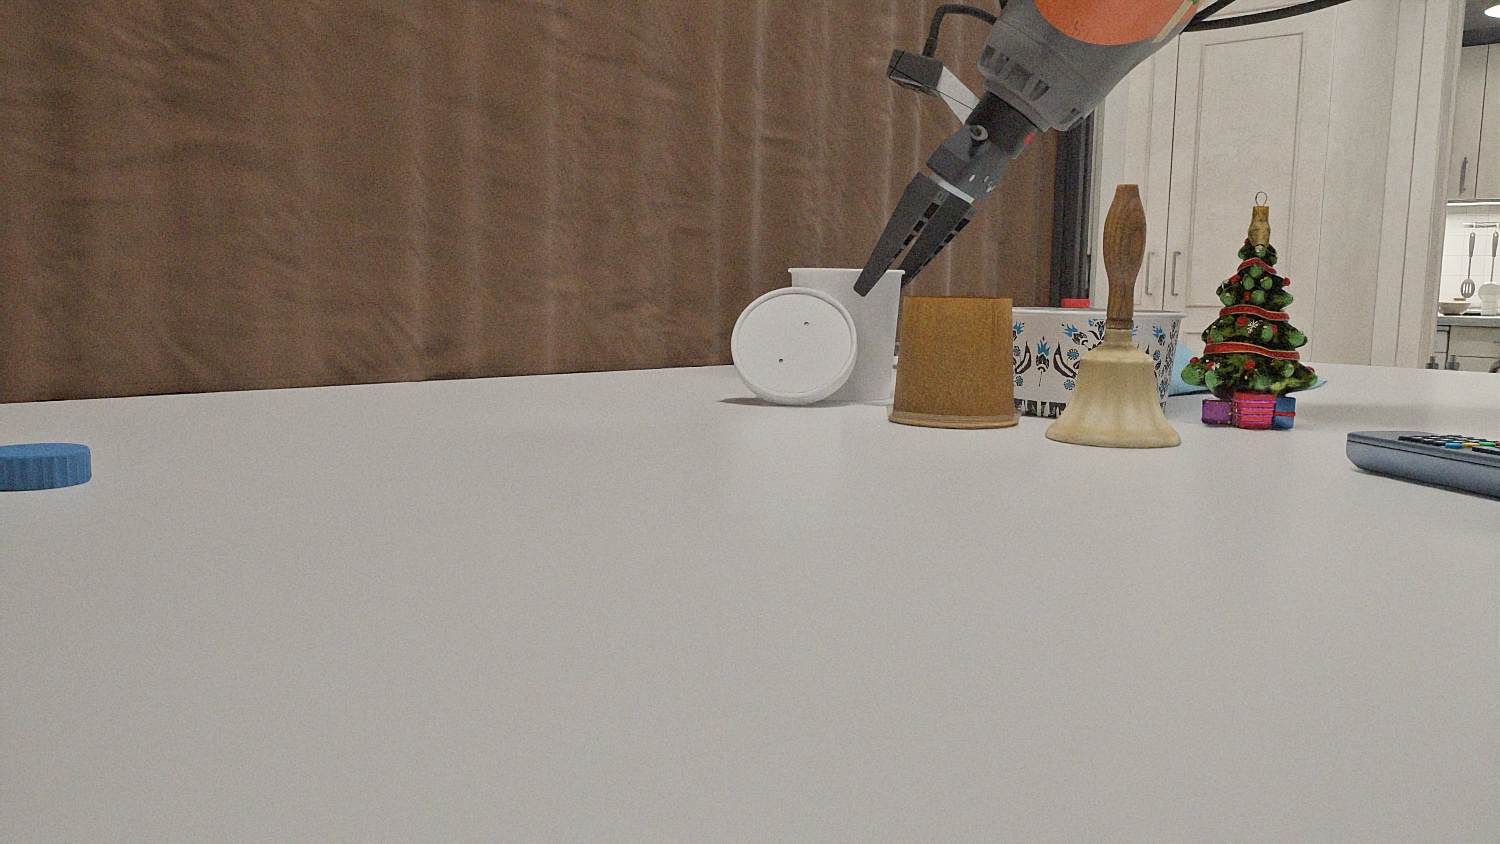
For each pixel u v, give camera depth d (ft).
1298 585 1.252
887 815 0.692
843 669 0.952
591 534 1.437
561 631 1.040
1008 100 2.923
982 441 2.364
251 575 1.213
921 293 5.276
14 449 1.701
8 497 1.600
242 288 3.080
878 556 1.349
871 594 1.184
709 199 4.252
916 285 5.254
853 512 1.606
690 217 4.228
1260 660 0.996
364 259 3.335
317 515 1.519
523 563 1.285
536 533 1.437
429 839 0.652
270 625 1.042
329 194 3.256
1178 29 2.880
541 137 3.697
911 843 0.658
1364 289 11.989
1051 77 2.837
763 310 3.053
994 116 2.958
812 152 4.621
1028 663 0.976
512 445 2.184
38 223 2.752
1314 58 10.784
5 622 1.036
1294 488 1.870
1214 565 1.336
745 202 4.381
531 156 3.679
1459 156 18.447
